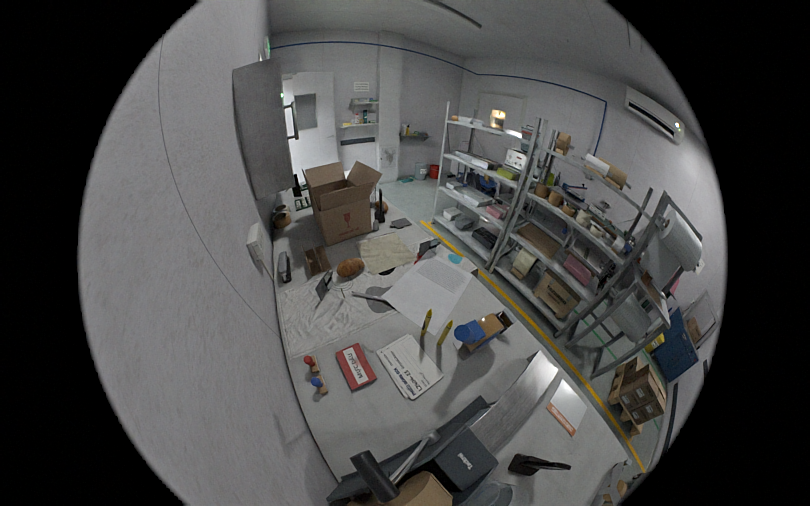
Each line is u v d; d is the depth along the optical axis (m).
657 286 0.431
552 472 0.145
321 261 0.689
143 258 0.057
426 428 0.314
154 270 0.075
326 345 0.455
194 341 0.118
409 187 3.305
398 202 2.816
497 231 2.346
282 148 0.580
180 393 0.055
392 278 0.649
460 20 0.885
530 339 0.476
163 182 0.088
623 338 1.017
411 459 0.170
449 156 1.715
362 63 1.795
